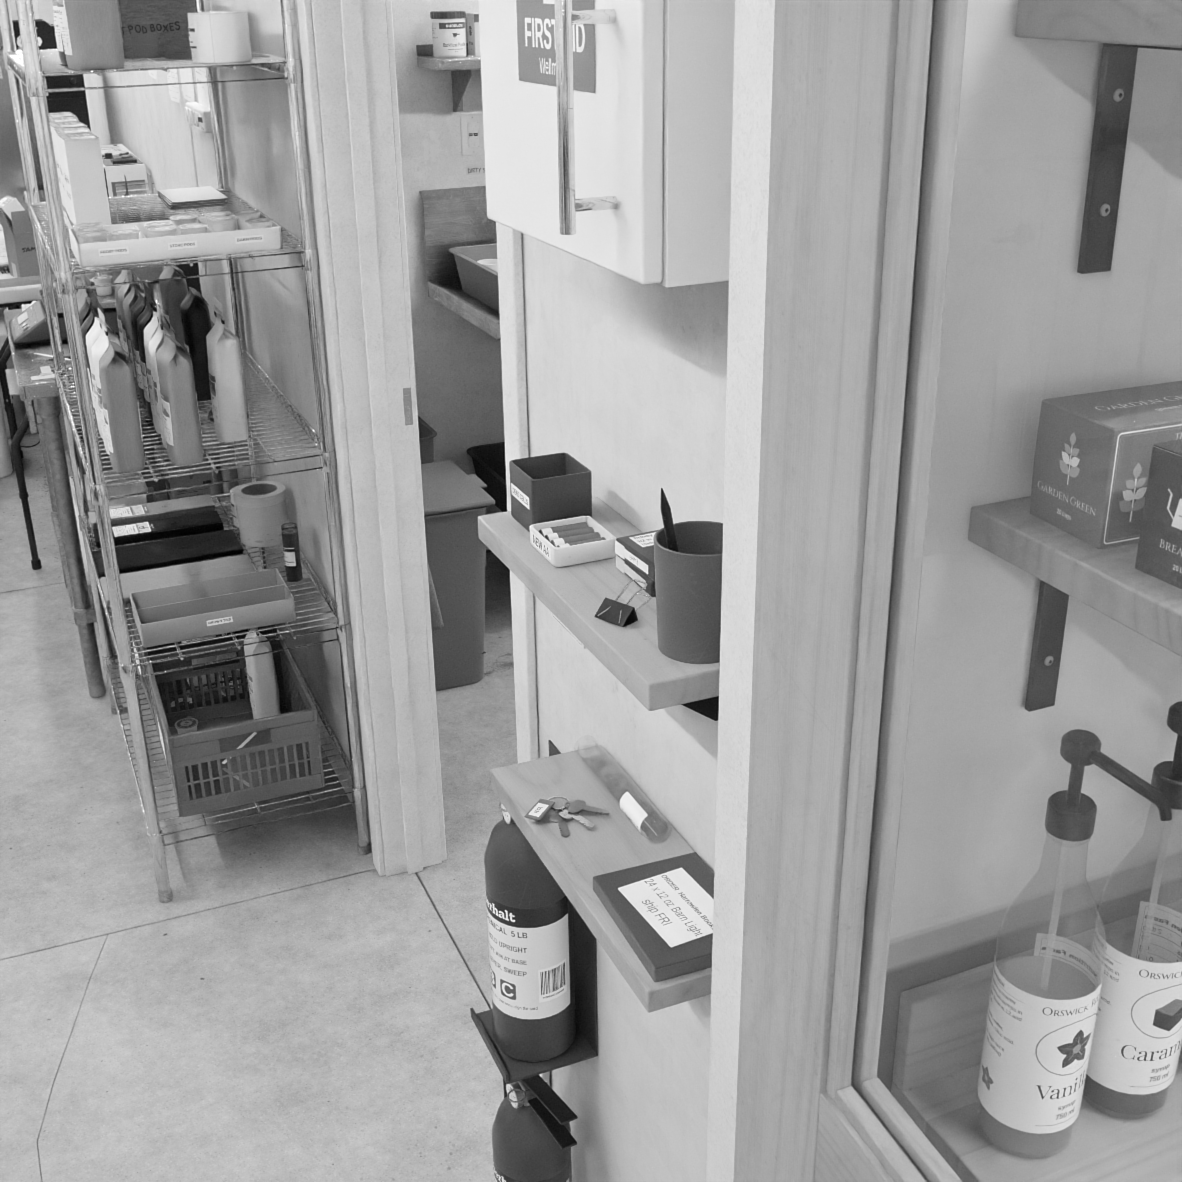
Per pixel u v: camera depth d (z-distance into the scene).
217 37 2.361
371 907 2.862
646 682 1.112
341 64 2.332
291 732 2.897
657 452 1.348
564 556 1.320
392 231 2.469
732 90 0.991
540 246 1.536
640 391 1.360
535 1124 1.881
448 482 3.669
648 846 1.431
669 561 1.110
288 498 3.273
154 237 2.440
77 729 3.552
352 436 2.577
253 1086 2.402
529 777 1.556
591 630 1.204
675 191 1.002
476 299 3.981
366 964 2.697
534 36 1.123
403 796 2.890
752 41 0.876
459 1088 2.393
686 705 1.255
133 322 2.922
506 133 1.219
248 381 3.155
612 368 1.413
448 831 3.112
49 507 5.043
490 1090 2.388
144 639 2.731
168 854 3.042
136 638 3.287
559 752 1.763
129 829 3.133
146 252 2.443
